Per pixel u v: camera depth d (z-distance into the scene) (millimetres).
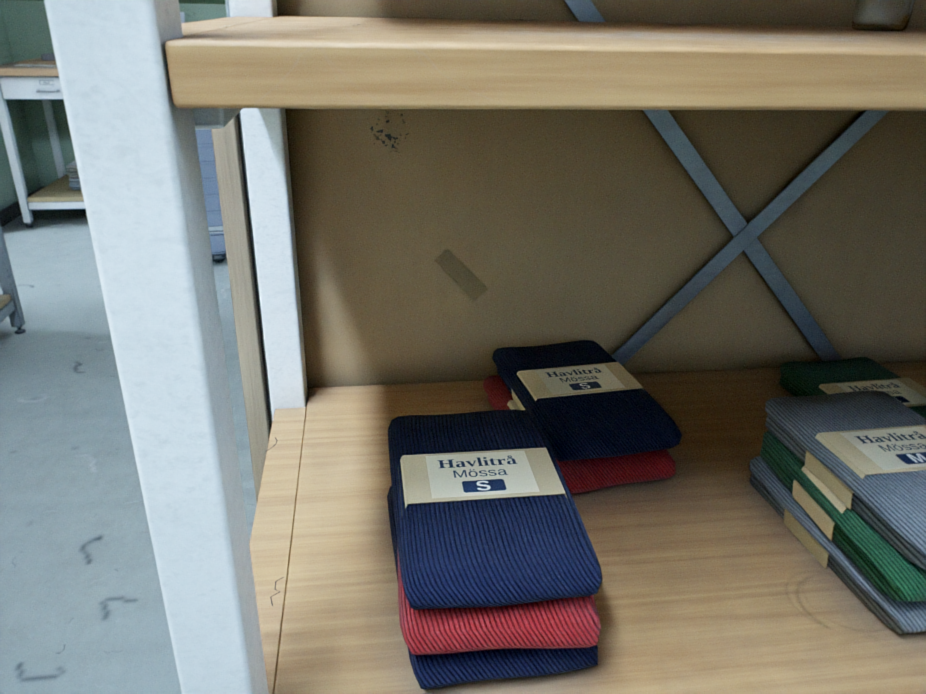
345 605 516
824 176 791
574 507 486
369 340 802
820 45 312
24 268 3702
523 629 431
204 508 330
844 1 717
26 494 2031
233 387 2609
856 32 518
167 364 299
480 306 802
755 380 840
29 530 1895
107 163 264
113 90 255
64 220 4503
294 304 720
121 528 1909
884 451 543
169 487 323
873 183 801
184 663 366
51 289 3445
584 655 455
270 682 457
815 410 604
